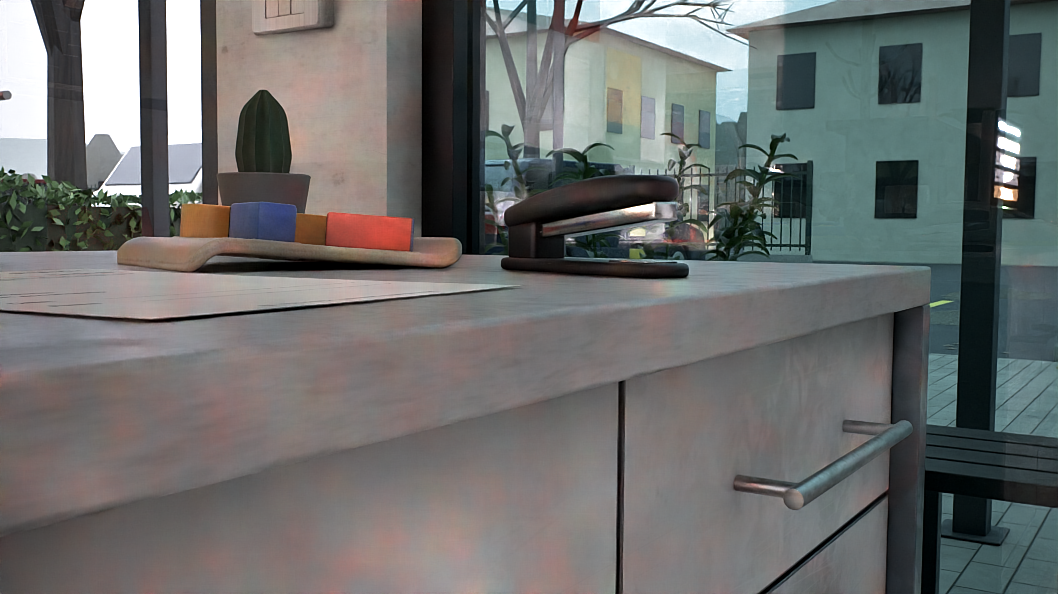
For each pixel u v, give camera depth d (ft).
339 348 0.850
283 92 4.383
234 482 0.848
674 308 1.387
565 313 1.153
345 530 0.961
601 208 2.032
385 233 2.301
